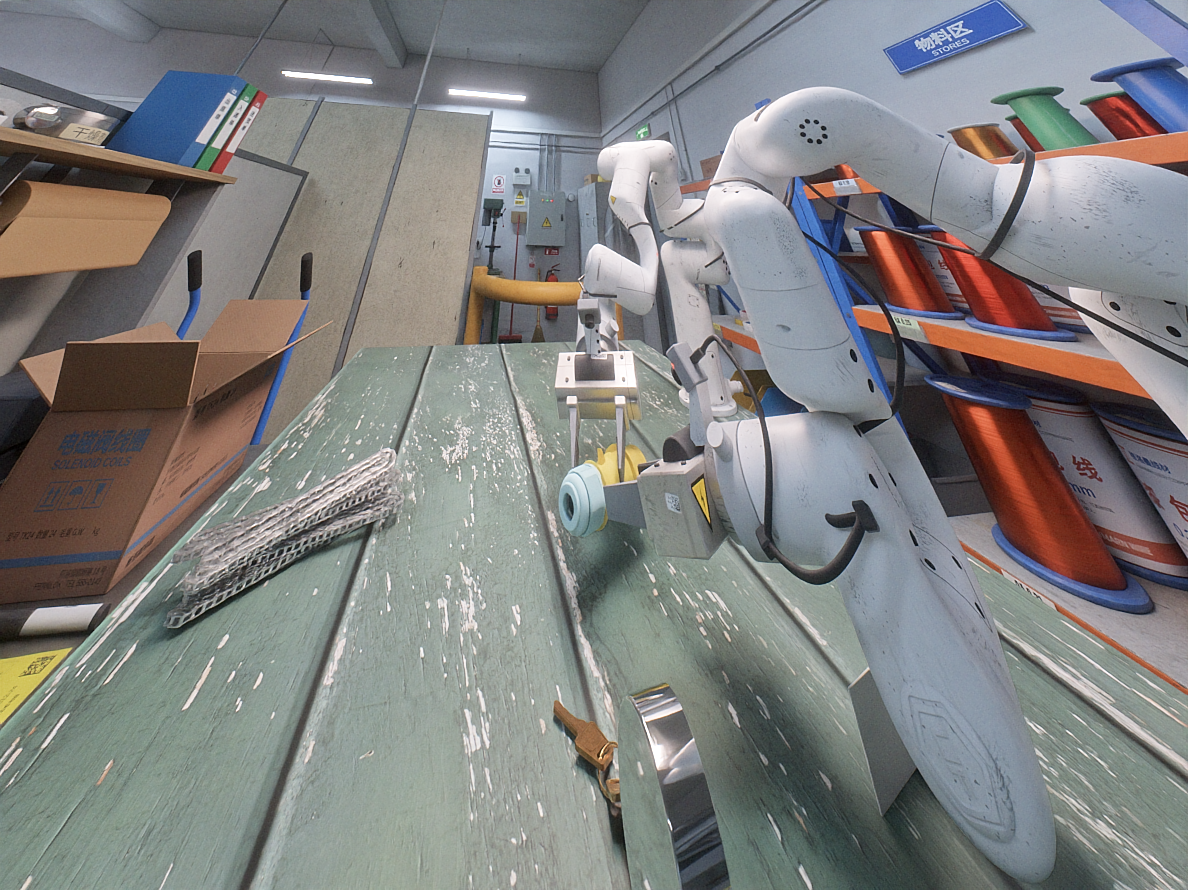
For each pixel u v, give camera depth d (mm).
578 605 319
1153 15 613
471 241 1819
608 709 250
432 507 427
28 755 220
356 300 1593
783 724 245
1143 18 622
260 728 235
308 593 323
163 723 236
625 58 4581
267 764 220
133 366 538
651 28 3864
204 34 4934
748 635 299
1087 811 211
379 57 5244
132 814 200
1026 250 263
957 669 193
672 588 337
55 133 649
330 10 4380
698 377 354
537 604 319
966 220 294
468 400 700
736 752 231
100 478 493
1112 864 193
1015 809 169
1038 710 257
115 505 483
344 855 189
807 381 266
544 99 5353
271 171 1523
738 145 436
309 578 336
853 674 275
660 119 3377
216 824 197
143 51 4629
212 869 183
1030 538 712
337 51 5171
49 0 4353
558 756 227
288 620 300
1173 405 240
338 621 300
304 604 313
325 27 4757
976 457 802
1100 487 755
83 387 526
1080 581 661
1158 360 246
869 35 1520
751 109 2176
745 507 272
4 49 4320
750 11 2246
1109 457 772
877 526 222
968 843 198
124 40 4668
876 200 1412
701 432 329
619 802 209
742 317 1723
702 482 296
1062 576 672
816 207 1665
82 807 201
